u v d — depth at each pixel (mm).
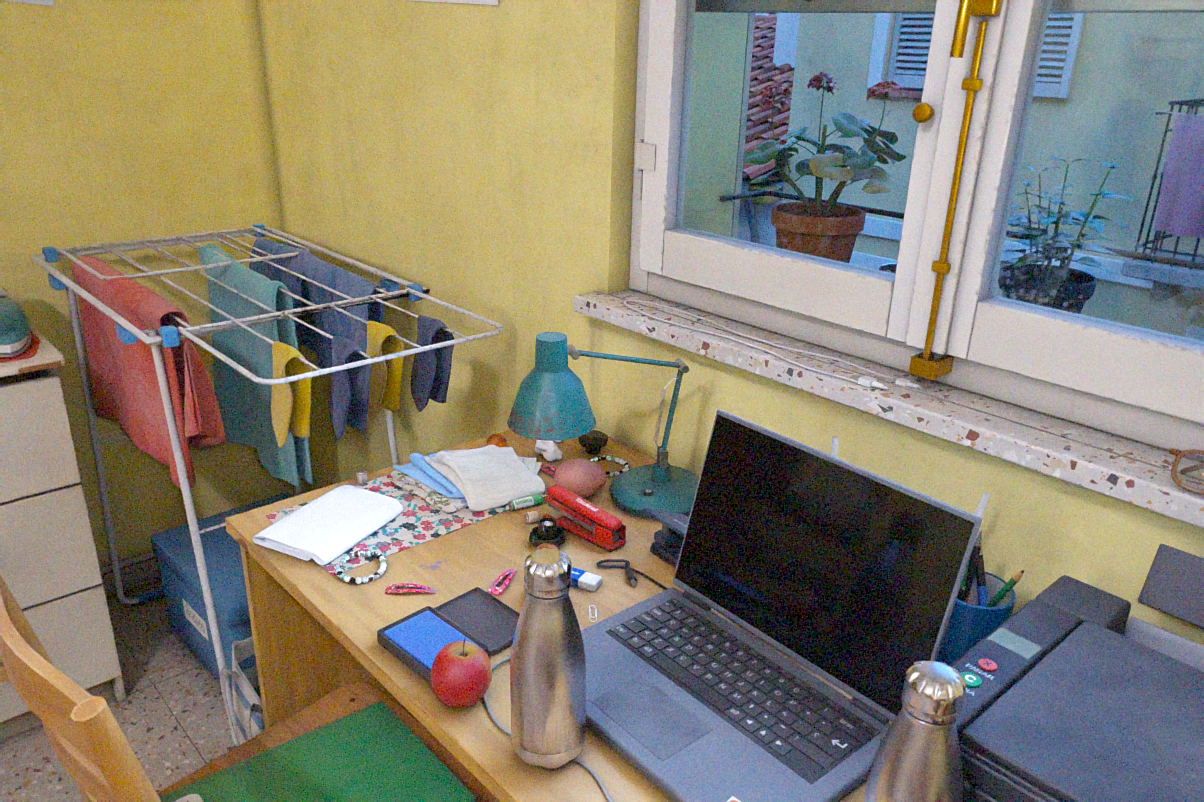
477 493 1313
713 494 1078
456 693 913
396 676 982
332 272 1928
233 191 2296
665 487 1340
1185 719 742
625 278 1532
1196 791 672
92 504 2293
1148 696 767
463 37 1642
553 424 1230
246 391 2069
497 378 1820
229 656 1978
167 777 1825
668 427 1330
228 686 1833
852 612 940
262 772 1228
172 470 1737
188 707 2010
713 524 1077
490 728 913
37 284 2072
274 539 1200
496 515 1310
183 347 1669
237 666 1676
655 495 1323
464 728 912
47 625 1853
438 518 1293
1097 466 945
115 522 2344
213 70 2184
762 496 1026
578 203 1517
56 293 2102
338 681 1481
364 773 1216
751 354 1251
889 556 911
